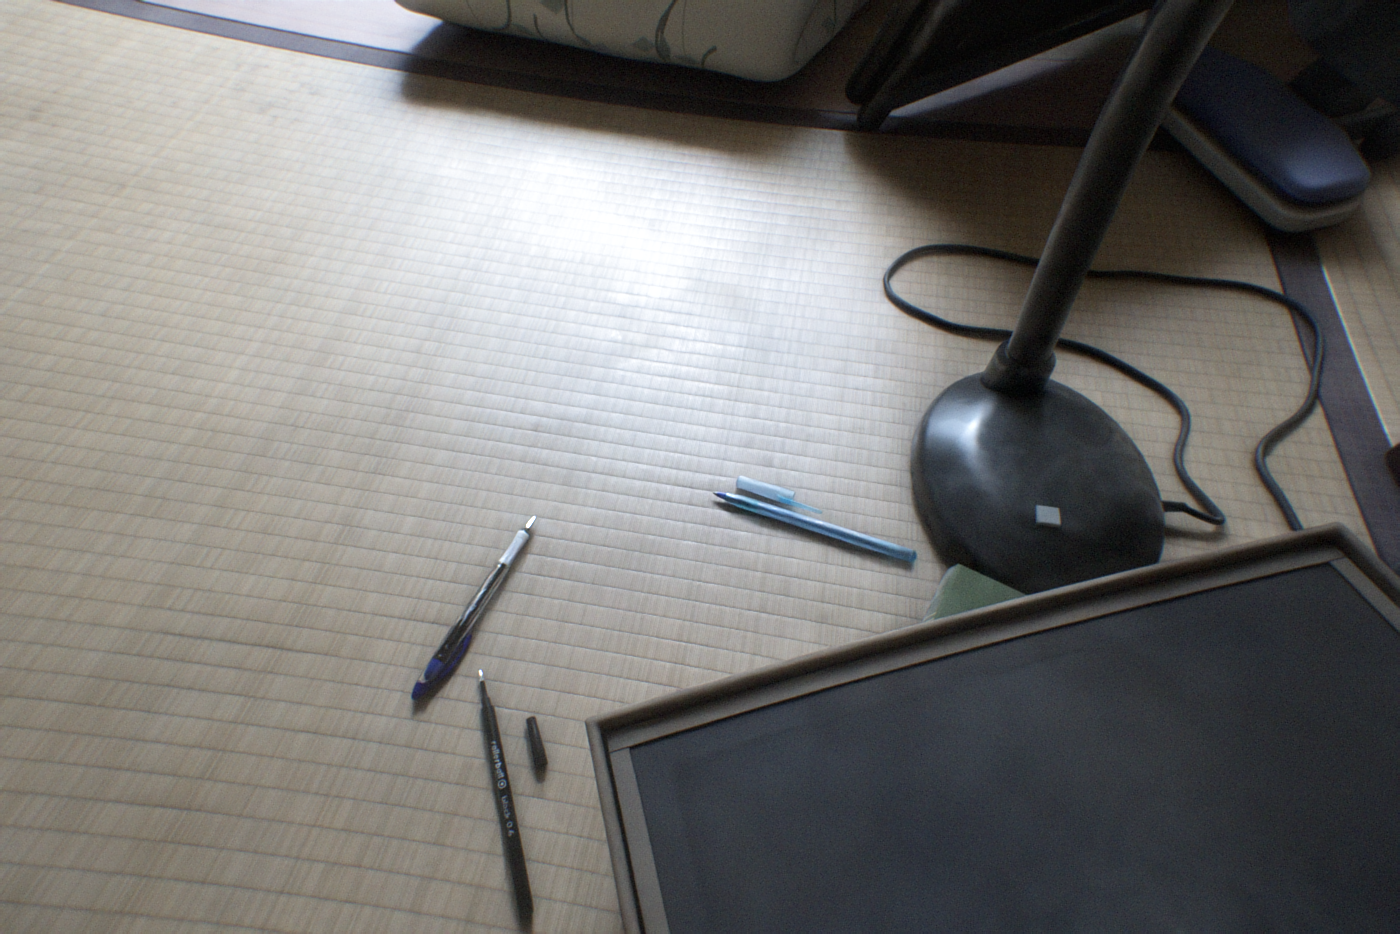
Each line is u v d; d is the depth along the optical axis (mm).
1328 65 707
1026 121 792
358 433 565
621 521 526
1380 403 591
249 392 584
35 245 662
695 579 501
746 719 310
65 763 439
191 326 620
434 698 456
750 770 299
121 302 631
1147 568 346
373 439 562
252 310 632
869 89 763
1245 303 649
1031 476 499
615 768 298
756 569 506
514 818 414
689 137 780
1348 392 596
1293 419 575
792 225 707
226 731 447
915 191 735
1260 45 853
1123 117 400
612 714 304
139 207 694
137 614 486
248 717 451
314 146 753
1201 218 709
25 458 548
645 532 521
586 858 410
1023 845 288
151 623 482
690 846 284
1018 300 653
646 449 561
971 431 523
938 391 596
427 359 607
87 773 436
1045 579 474
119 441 557
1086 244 456
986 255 685
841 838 287
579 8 771
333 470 546
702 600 493
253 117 773
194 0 875
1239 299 652
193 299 636
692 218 711
